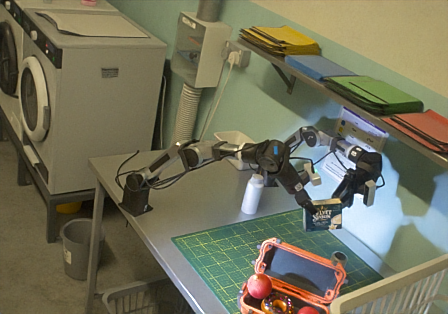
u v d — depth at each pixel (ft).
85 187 9.148
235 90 7.918
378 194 5.913
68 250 8.316
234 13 7.692
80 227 8.784
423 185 5.403
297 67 5.713
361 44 5.835
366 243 6.152
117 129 8.882
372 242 6.073
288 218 6.274
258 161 4.530
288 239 5.884
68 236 8.672
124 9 10.750
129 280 8.873
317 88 5.430
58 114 8.101
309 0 6.406
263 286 4.612
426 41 5.152
